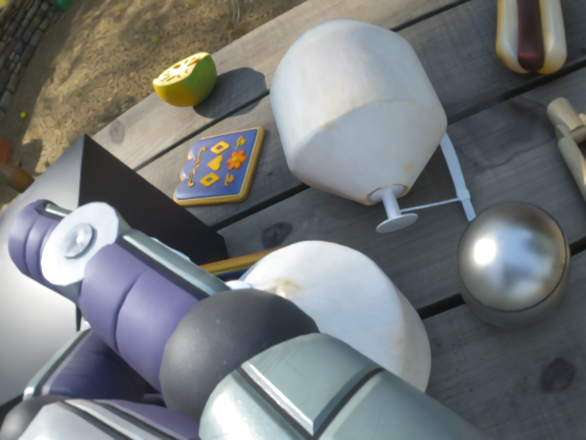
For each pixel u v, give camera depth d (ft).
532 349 0.793
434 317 0.942
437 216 1.044
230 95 1.699
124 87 8.055
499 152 1.025
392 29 1.428
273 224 1.294
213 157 1.519
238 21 6.394
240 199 1.391
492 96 1.105
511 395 0.774
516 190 0.961
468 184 1.036
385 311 0.668
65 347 0.229
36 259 0.244
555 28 0.917
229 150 1.492
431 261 1.003
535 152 0.971
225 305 0.172
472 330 0.882
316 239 1.196
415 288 0.995
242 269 0.938
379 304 0.673
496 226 0.720
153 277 0.197
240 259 0.931
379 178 0.906
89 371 0.196
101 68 9.370
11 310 0.799
